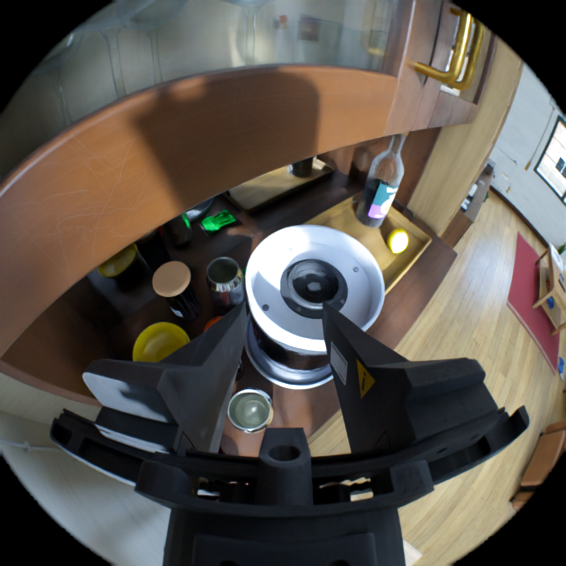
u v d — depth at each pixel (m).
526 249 2.088
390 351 0.077
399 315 0.492
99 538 0.204
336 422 1.132
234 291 0.402
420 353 1.352
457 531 0.576
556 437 0.546
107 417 0.051
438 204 0.628
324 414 0.380
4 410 0.236
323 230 0.335
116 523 0.332
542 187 1.869
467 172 0.484
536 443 0.800
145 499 0.600
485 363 1.292
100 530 0.241
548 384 1.094
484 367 1.276
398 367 0.054
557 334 1.382
